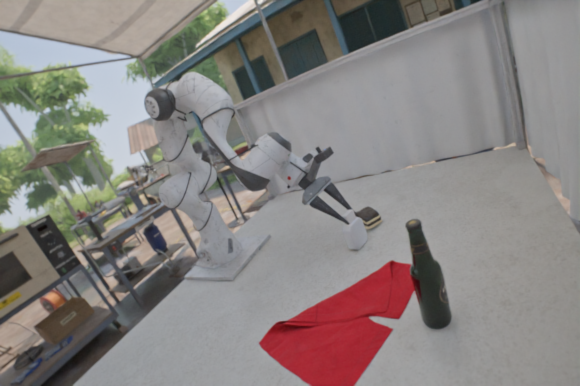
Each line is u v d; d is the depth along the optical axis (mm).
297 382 562
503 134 1151
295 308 782
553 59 599
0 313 1742
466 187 999
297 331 695
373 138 1414
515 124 1077
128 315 2688
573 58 501
